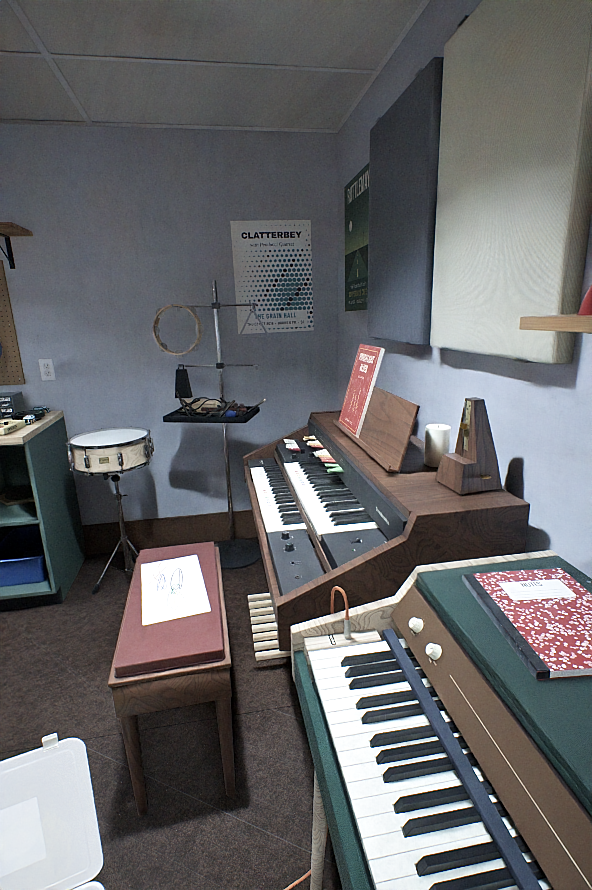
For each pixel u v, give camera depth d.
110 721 1.641
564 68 0.855
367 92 1.976
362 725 0.720
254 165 2.416
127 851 1.240
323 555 1.148
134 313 2.505
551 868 0.498
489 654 0.692
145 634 1.305
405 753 0.662
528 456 1.116
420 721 0.724
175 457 2.746
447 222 1.306
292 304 2.628
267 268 2.556
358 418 1.593
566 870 0.487
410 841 0.562
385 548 1.026
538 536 1.101
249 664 1.886
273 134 2.393
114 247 2.407
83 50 1.623
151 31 1.527
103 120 2.207
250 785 1.403
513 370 1.148
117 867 1.205
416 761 0.660
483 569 0.916
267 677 1.816
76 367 2.527
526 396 1.107
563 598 0.795
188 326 2.568
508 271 1.057
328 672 0.828
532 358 1.003
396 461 1.278
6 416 2.371
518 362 1.127
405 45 1.594
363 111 2.040
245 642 2.013
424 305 1.503
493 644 0.713
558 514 1.030
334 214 2.542
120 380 2.582
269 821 1.302
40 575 2.304
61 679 1.839
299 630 0.910
